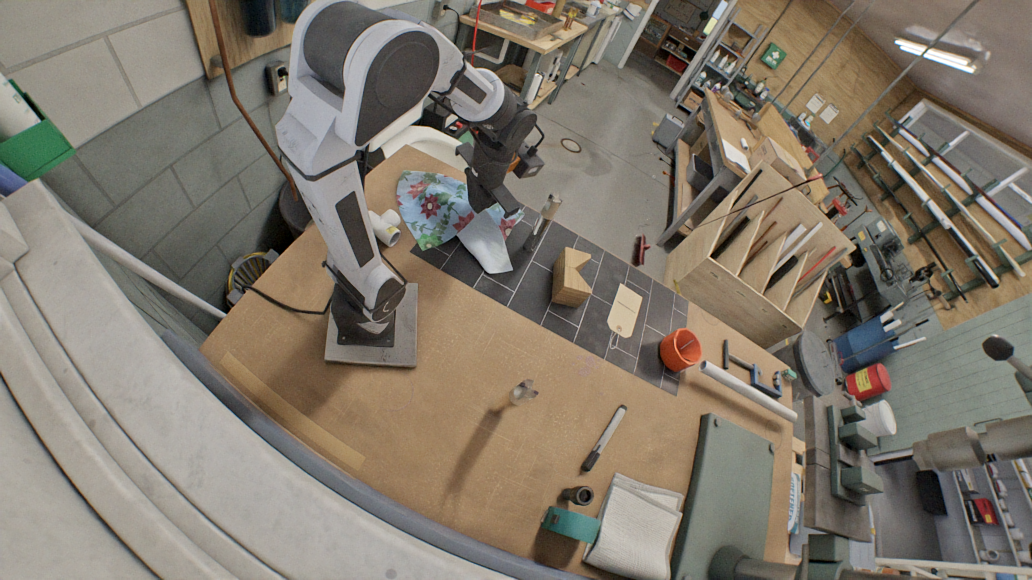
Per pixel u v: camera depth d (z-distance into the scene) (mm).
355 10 154
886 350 1919
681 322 700
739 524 433
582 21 2413
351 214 252
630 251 2192
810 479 295
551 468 461
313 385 428
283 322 461
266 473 120
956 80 1470
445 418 464
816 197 1485
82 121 378
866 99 2925
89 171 436
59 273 115
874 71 2633
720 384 638
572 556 386
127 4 347
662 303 713
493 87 303
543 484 444
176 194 727
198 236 886
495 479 432
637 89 4212
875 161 2984
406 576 114
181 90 584
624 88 4040
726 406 609
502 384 519
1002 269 1212
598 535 410
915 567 822
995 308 1203
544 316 609
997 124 1345
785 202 1559
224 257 1062
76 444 76
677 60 5380
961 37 1025
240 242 1121
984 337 1229
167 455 103
